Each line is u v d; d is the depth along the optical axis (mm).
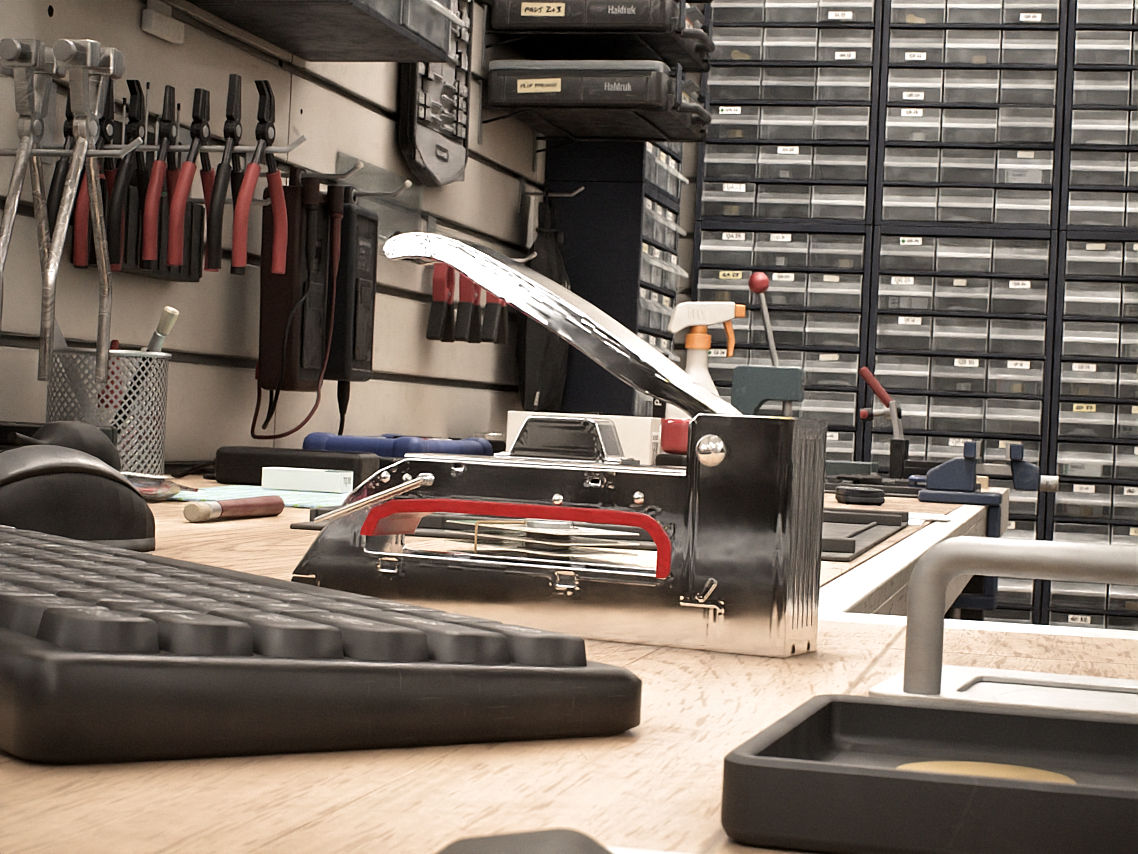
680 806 360
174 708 379
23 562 522
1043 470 3530
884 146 3596
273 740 390
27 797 339
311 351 2016
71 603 406
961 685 464
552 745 421
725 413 619
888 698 407
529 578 637
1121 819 309
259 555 915
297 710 393
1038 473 2070
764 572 603
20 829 313
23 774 359
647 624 620
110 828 318
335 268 2050
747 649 605
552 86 2761
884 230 3594
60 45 1410
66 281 1678
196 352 1938
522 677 421
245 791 354
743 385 2888
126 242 1718
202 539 1004
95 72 1456
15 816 323
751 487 605
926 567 445
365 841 318
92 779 358
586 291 3138
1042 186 3535
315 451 1705
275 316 1986
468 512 645
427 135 2498
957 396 3649
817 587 623
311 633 405
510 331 3008
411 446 1836
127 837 312
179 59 1867
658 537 618
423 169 2496
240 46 2028
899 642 662
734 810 326
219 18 1949
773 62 3640
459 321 2579
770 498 602
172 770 371
